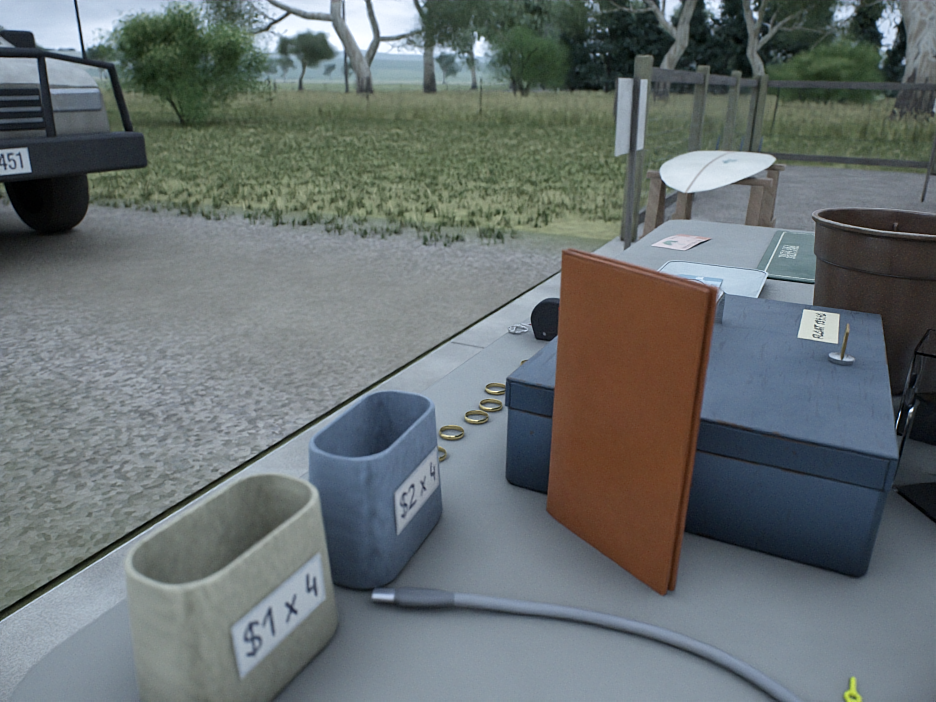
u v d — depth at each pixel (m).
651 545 0.405
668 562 0.398
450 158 10.234
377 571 0.402
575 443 0.443
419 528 0.438
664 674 0.351
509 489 0.513
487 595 0.406
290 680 0.342
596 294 0.402
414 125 18.321
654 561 0.406
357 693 0.339
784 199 6.939
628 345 0.389
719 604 0.400
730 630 0.380
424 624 0.383
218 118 21.267
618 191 6.957
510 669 0.354
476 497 0.502
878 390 0.474
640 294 0.375
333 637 0.373
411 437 0.414
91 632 0.373
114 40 17.046
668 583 0.409
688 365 0.358
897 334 0.649
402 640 0.372
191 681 0.294
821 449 0.405
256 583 0.309
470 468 0.540
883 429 0.419
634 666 0.356
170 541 0.324
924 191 6.948
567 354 0.434
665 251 1.258
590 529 0.447
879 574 0.424
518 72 43.340
